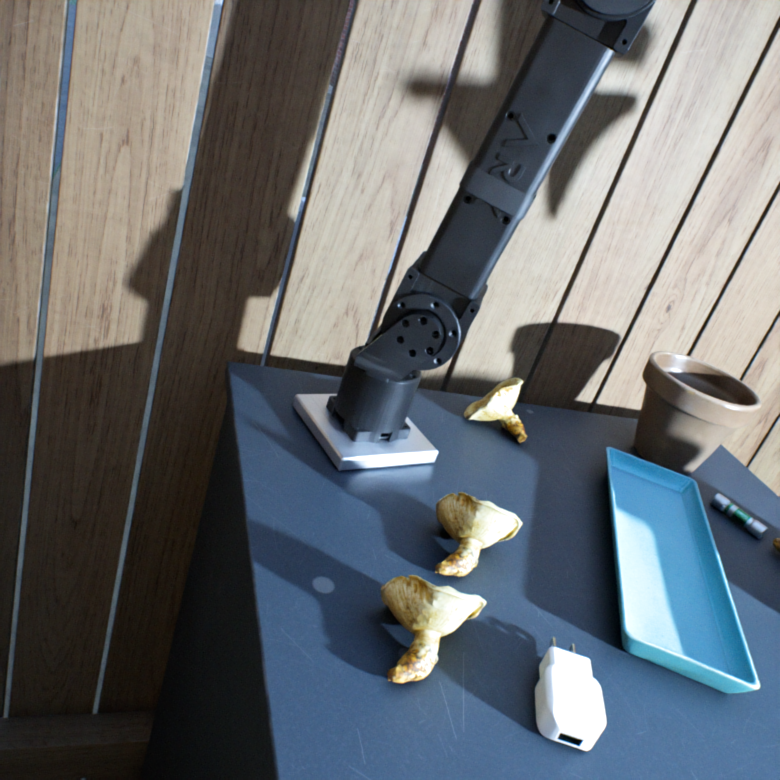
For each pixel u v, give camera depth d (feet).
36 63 1.783
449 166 2.214
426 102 2.095
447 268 1.653
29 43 1.758
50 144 1.883
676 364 2.465
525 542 1.751
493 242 1.609
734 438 3.236
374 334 1.869
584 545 1.820
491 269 1.645
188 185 15.236
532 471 2.077
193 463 2.508
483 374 2.659
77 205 1.977
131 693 3.001
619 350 2.799
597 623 1.565
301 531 1.529
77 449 2.356
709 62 2.276
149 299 2.167
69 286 2.082
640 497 2.106
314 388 2.111
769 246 2.725
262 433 1.815
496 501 1.874
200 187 2.042
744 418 2.185
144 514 2.560
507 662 1.379
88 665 2.855
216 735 1.610
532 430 2.318
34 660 2.764
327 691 1.194
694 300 2.759
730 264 2.718
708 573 1.823
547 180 2.330
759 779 1.316
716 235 2.630
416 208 2.254
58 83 1.819
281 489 1.636
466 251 1.629
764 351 3.006
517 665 1.380
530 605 1.548
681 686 1.471
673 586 1.754
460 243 1.625
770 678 1.583
